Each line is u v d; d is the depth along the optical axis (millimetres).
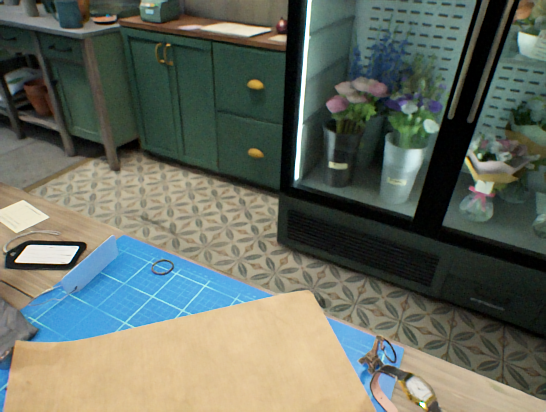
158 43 2214
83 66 2299
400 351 470
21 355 429
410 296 1786
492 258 1513
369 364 447
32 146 2876
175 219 2207
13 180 2484
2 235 626
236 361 451
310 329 491
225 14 2336
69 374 430
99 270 553
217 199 2388
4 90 2748
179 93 2334
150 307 513
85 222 661
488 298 1568
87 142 2962
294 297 534
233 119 2235
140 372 436
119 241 620
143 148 2711
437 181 1457
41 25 2240
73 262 575
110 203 2314
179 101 2365
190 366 444
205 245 2032
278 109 2069
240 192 2462
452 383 441
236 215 2259
